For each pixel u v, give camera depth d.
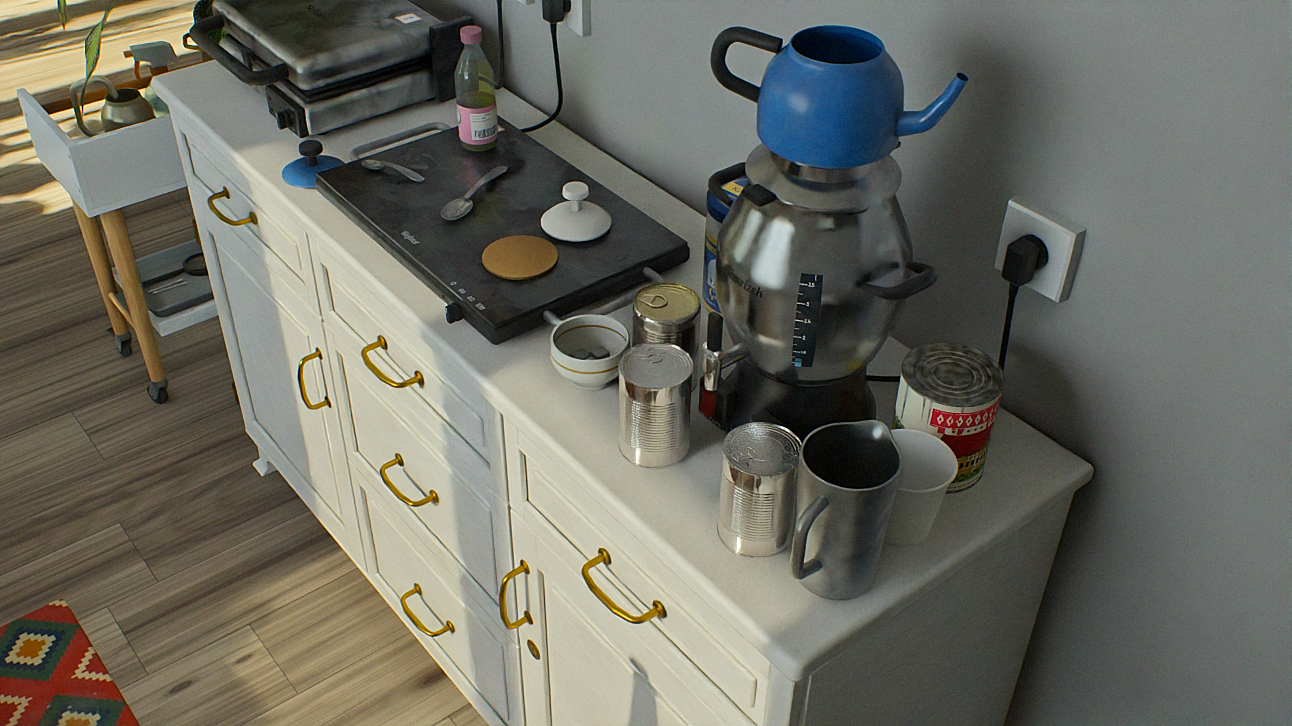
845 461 1.190
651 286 1.407
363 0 1.969
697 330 1.388
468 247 1.593
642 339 1.382
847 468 1.194
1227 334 1.176
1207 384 1.215
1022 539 1.354
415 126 1.923
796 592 1.202
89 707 2.105
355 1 1.965
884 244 1.193
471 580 1.789
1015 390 1.418
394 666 2.183
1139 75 1.146
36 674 2.157
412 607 2.077
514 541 1.599
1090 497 1.390
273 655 2.199
